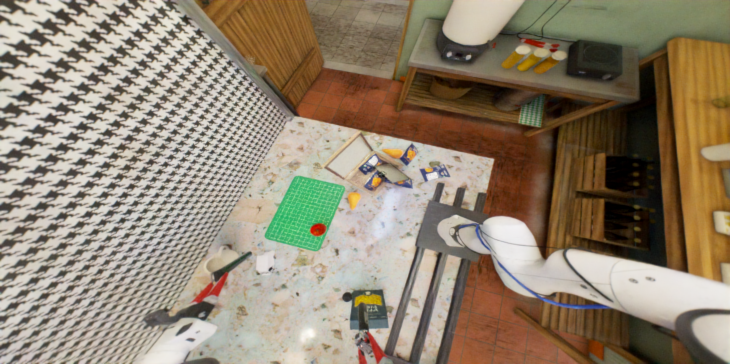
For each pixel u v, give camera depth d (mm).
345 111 1936
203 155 617
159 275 640
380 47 2185
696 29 1035
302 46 1621
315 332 722
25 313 381
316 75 2040
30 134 307
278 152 950
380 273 778
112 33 345
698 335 168
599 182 1283
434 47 1227
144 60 398
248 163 843
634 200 1388
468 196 866
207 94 551
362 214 851
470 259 756
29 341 402
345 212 855
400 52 1650
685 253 795
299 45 1581
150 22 384
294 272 785
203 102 549
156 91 437
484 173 897
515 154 1762
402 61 1758
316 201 870
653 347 1080
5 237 323
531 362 1304
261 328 729
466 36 1029
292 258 802
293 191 886
